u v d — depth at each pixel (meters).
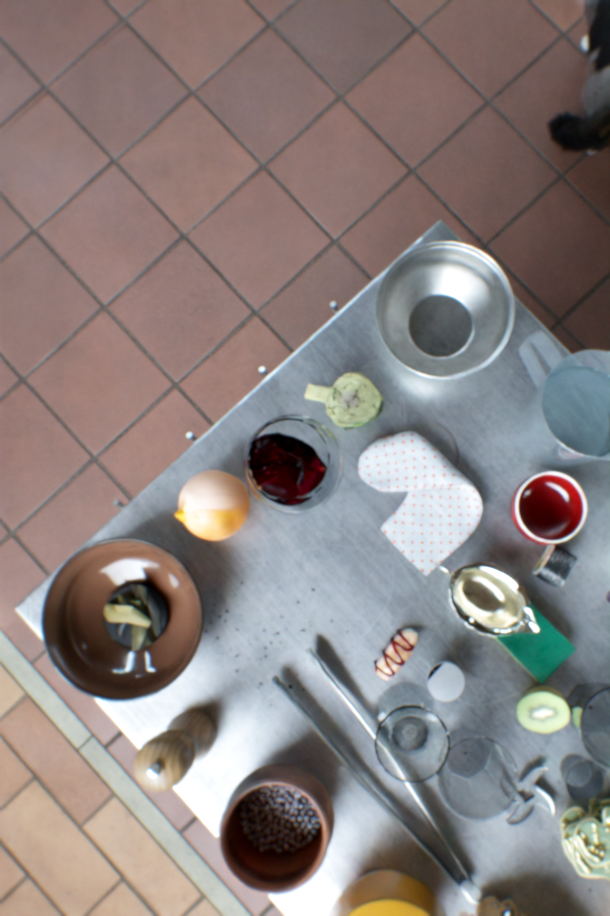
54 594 0.901
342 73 1.944
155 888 1.776
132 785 1.795
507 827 0.937
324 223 1.911
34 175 1.919
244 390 1.875
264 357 1.882
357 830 0.936
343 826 0.937
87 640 0.935
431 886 0.931
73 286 1.896
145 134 1.932
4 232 1.907
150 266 1.903
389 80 1.944
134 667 0.933
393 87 1.942
